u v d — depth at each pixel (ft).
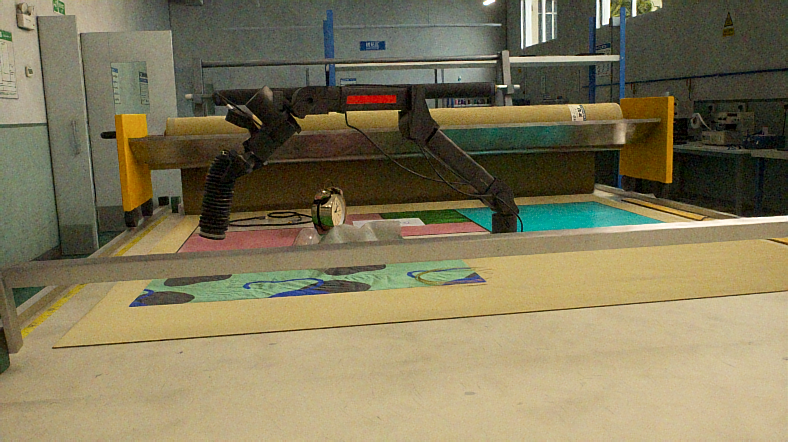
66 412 2.714
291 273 4.936
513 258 5.194
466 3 44.884
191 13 42.470
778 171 20.597
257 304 4.167
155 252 5.891
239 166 4.918
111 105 24.135
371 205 8.379
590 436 2.382
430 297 4.196
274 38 43.430
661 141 7.601
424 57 12.693
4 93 17.007
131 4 31.937
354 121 7.337
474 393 2.781
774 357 3.038
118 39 23.846
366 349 3.341
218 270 3.240
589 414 2.552
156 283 4.767
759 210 18.401
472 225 6.701
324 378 2.992
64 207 20.416
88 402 2.807
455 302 4.069
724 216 6.543
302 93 4.840
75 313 4.123
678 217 6.822
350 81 44.507
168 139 6.845
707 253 5.131
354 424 2.540
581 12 33.835
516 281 4.508
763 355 3.068
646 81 27.784
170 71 24.262
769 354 3.077
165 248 6.058
